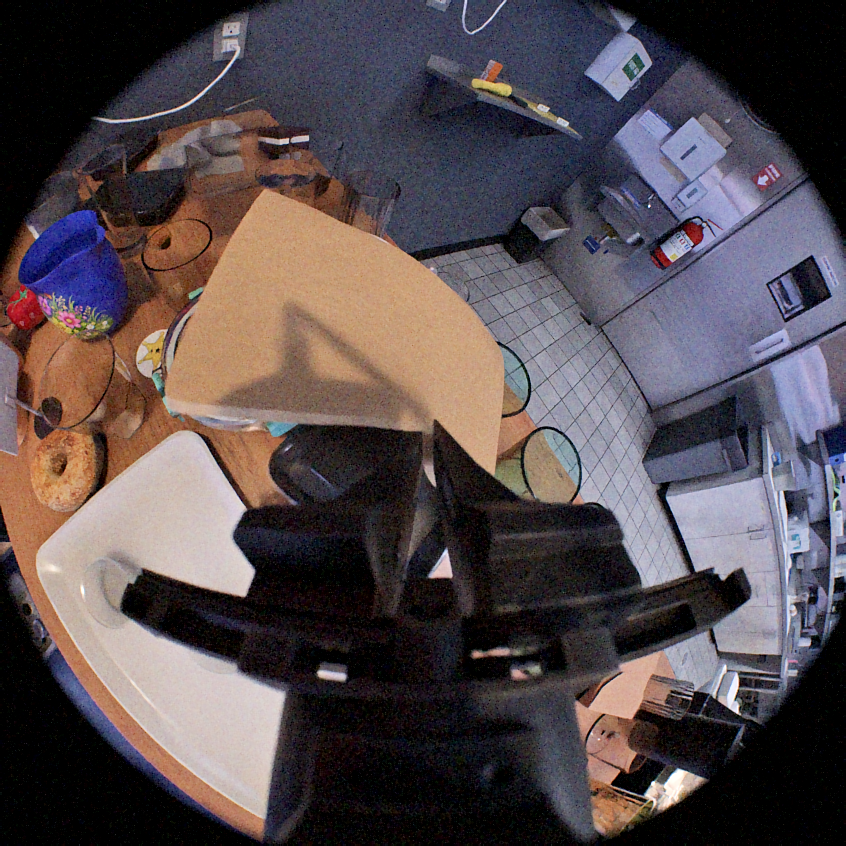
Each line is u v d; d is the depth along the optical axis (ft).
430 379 0.529
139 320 0.750
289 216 0.437
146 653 0.473
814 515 3.547
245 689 0.562
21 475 0.413
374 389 0.344
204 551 0.661
